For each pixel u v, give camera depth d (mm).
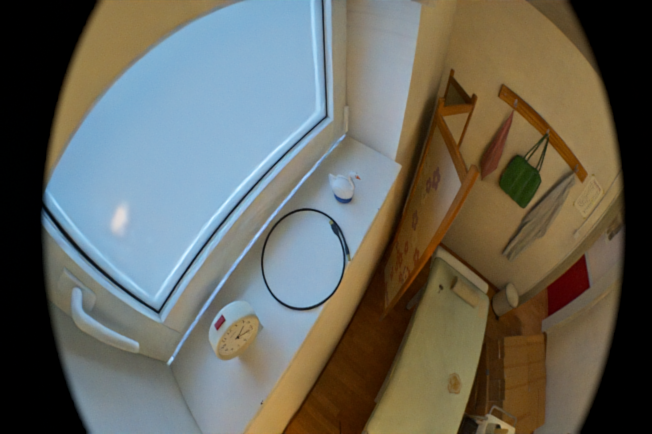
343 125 564
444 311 1103
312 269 403
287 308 362
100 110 77
